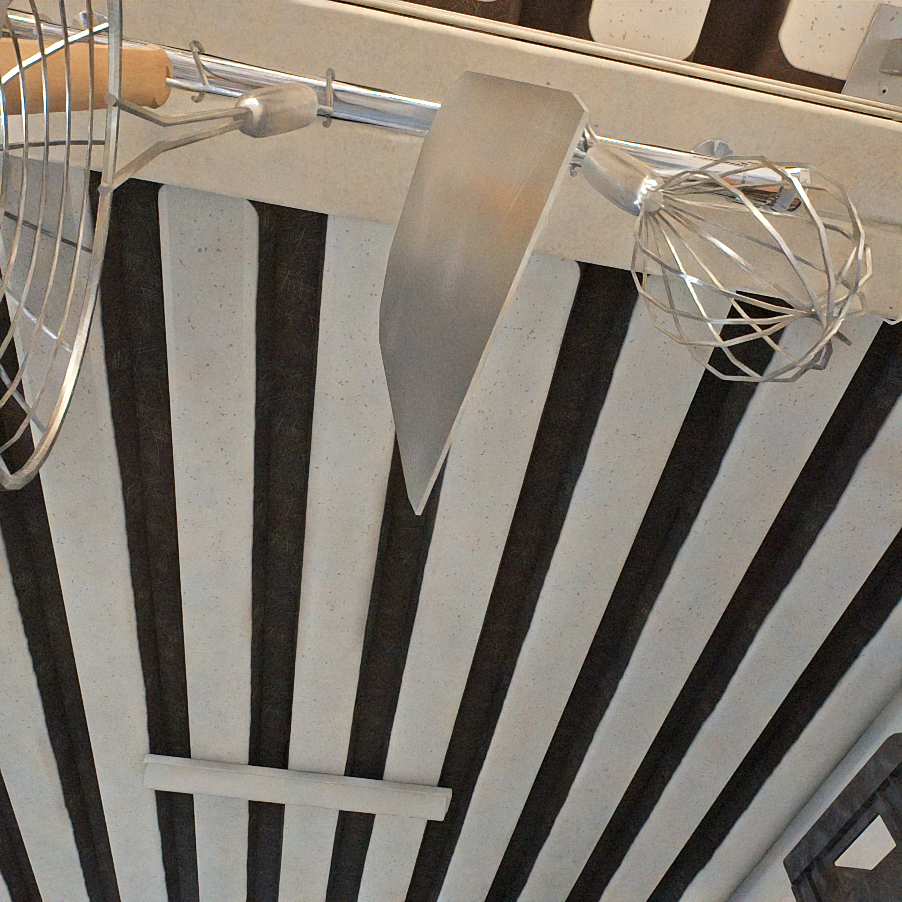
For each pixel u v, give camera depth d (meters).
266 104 0.283
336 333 0.809
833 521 0.957
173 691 1.246
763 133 0.534
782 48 0.648
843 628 1.139
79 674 1.150
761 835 1.398
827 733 1.213
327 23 0.497
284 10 0.493
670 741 1.311
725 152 0.537
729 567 1.002
